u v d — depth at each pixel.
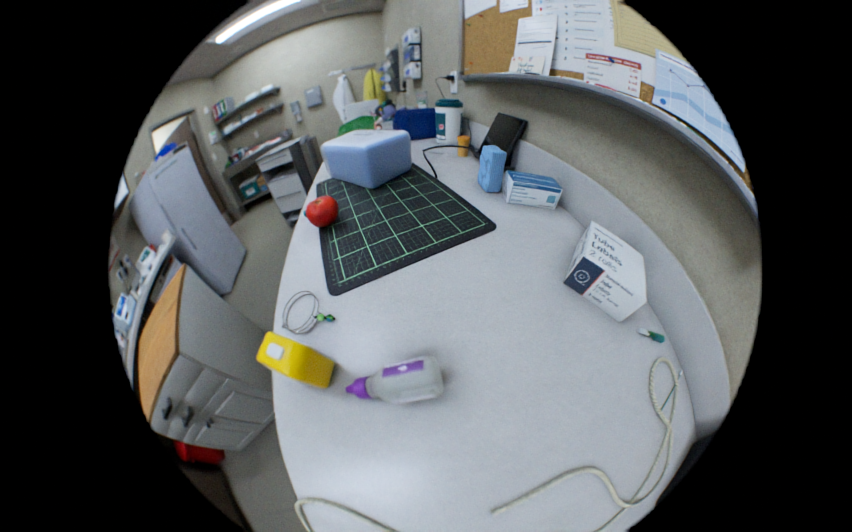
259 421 0.557
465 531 0.060
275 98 1.482
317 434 0.130
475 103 0.566
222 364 0.399
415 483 0.106
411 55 0.737
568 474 0.087
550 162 0.372
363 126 1.076
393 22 0.857
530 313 0.225
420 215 0.352
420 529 0.063
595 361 0.173
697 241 0.105
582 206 0.332
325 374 0.159
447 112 0.579
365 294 0.246
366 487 0.097
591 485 0.067
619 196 0.249
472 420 0.150
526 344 0.199
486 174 0.392
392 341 0.206
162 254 0.385
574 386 0.159
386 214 0.357
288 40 0.796
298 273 0.269
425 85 0.897
